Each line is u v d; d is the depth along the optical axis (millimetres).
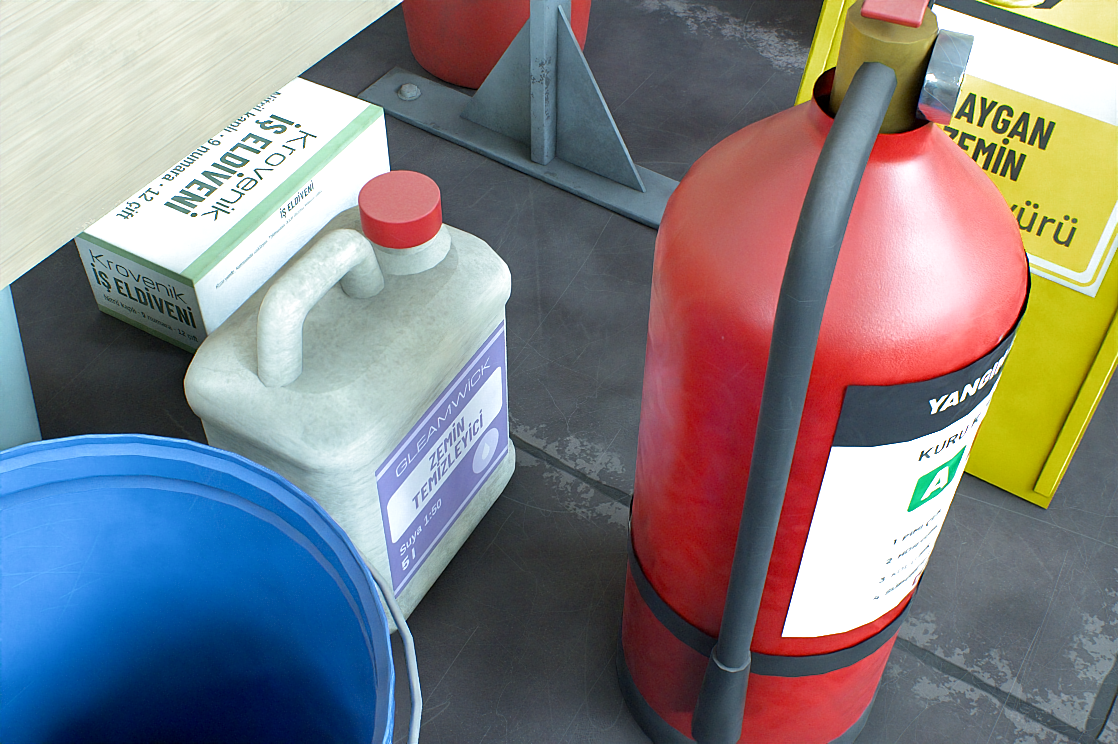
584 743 776
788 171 500
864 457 530
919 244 490
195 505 618
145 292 963
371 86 1218
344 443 672
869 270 489
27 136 635
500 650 819
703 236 520
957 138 826
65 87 642
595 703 794
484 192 1126
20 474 596
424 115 1188
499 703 794
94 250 961
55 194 666
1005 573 862
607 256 1071
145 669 708
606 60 1265
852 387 498
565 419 950
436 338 716
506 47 1185
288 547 604
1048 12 767
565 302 1034
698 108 1213
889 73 462
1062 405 860
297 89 1074
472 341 744
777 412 473
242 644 687
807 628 629
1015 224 536
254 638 679
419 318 717
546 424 947
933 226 492
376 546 747
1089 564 868
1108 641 828
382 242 729
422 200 729
